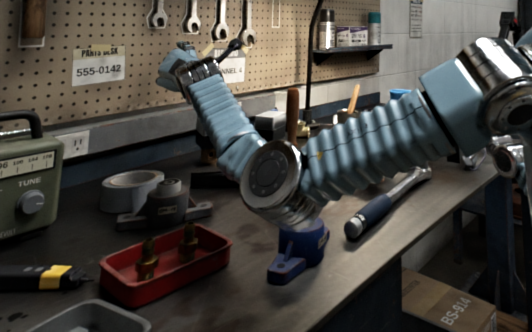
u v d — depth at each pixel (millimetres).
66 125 1131
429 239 2710
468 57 609
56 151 888
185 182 1123
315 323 624
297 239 745
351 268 748
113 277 686
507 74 564
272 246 813
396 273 899
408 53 2553
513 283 2291
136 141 1210
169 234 796
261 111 1562
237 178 667
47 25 1079
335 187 625
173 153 1323
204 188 1082
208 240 800
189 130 1335
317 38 1862
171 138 1322
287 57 1714
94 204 1009
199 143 1259
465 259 2731
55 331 602
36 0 1030
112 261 734
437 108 579
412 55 2592
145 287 661
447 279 2522
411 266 2524
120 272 739
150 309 656
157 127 1256
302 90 1814
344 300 674
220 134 723
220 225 894
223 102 775
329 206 981
